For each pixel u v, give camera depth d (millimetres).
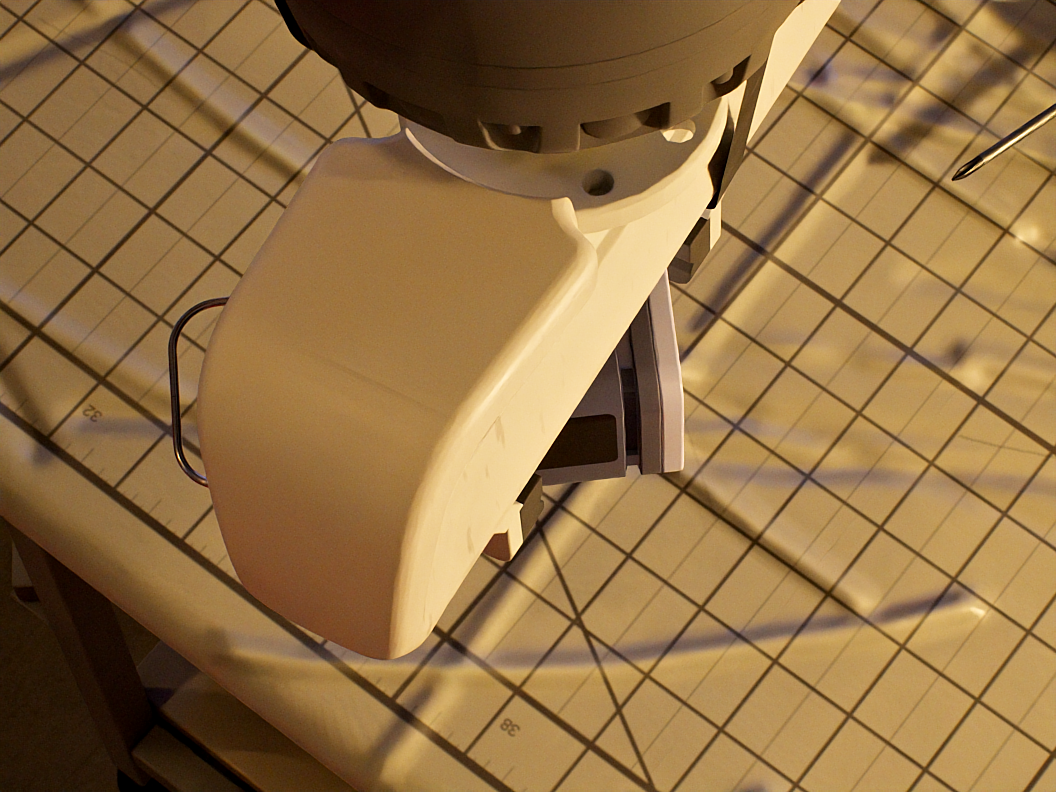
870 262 822
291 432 485
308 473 487
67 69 843
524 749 757
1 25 849
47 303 810
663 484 790
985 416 802
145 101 839
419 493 479
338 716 759
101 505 783
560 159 514
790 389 804
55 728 1729
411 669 765
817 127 841
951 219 829
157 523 782
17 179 826
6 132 833
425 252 494
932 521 788
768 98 589
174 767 1567
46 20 850
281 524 501
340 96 841
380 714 760
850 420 800
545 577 778
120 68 843
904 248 824
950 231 827
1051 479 794
